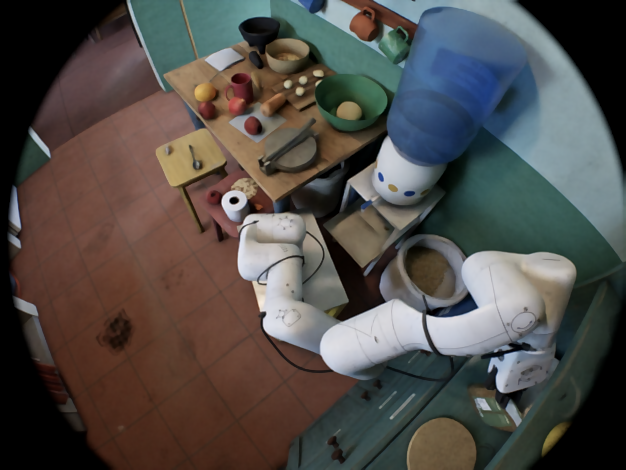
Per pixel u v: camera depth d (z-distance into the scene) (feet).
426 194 3.291
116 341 4.441
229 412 4.141
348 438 2.362
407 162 2.821
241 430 4.042
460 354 1.116
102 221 5.385
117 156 6.115
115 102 6.915
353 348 1.358
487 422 1.760
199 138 4.541
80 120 6.604
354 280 5.187
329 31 3.546
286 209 3.611
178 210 5.594
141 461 3.685
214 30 6.647
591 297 1.538
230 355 4.509
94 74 7.500
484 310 1.009
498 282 1.066
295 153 3.119
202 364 4.416
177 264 5.111
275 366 4.484
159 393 4.167
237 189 4.135
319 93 3.399
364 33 2.861
